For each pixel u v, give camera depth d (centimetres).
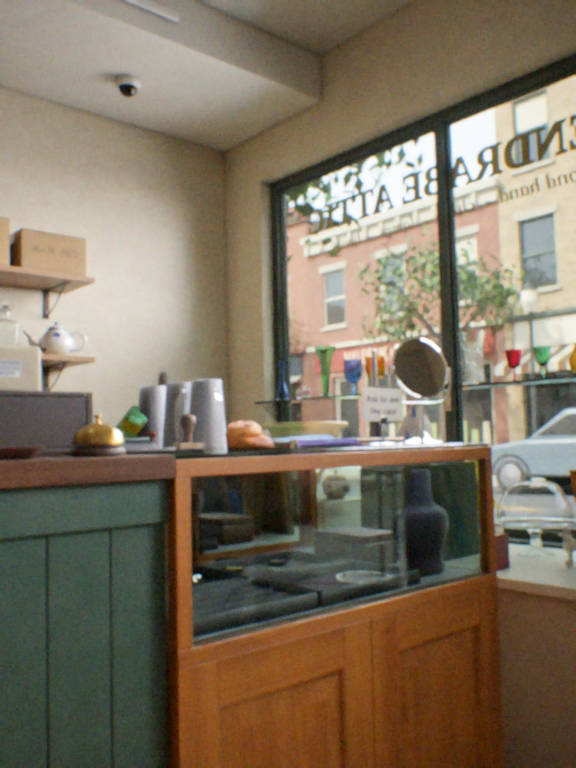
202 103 334.3
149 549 111.6
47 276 292.8
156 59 294.3
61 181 328.5
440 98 283.2
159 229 361.4
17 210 314.1
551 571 201.9
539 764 187.8
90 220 336.8
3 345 123.1
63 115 331.3
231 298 383.2
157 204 361.6
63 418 124.7
